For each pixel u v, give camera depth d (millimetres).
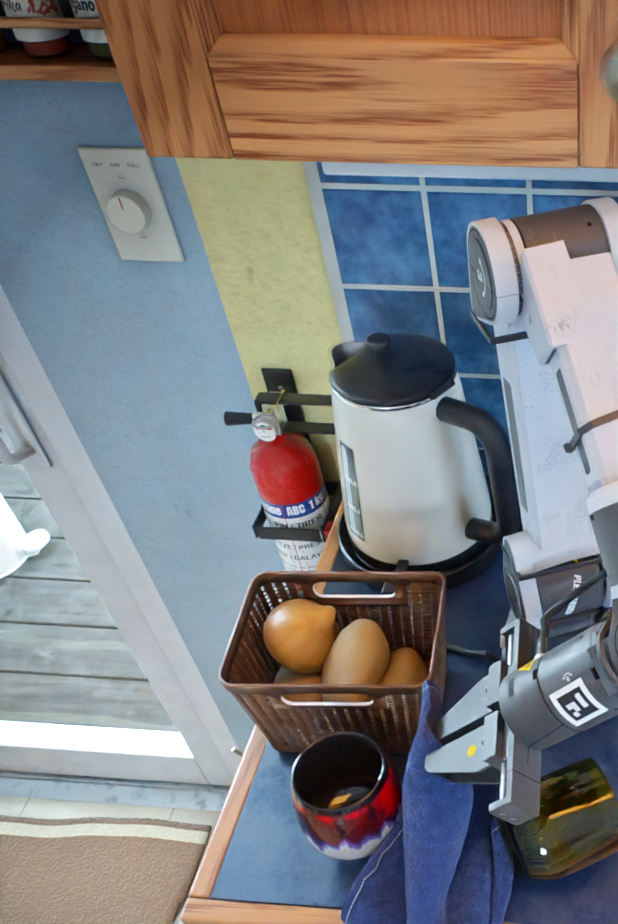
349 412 823
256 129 546
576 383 538
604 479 537
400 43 509
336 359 877
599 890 726
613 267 546
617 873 735
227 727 1636
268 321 1007
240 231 931
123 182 898
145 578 1349
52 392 1106
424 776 674
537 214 558
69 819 1791
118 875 1712
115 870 1719
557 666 575
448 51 509
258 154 557
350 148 550
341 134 544
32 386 1101
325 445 1132
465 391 1045
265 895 725
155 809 1815
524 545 729
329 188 884
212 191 903
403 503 875
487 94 521
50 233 950
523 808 576
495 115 529
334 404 841
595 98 518
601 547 547
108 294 999
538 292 534
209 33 513
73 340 1047
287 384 1063
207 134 550
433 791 675
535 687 584
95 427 1141
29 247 964
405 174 593
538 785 597
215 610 1391
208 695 1564
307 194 897
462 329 986
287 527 1115
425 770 672
